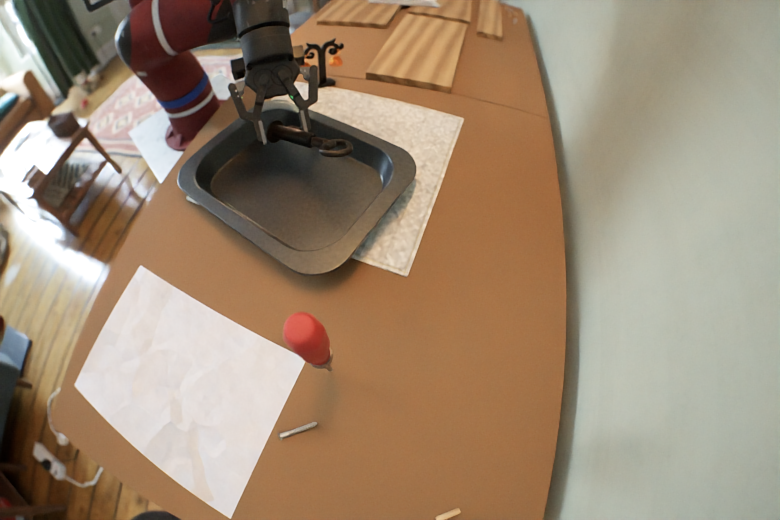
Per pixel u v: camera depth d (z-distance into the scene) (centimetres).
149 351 38.2
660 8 26.0
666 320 25.3
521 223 50.6
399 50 73.2
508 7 104.3
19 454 72.7
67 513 67.1
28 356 96.7
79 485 74.7
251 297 43.1
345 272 45.5
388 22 83.3
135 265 44.5
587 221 47.7
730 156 18.2
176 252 45.9
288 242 46.8
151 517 75.7
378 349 40.6
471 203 52.0
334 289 44.2
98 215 137.3
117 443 31.4
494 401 37.7
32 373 93.3
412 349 40.7
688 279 23.1
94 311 40.1
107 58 230.0
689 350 21.0
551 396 37.9
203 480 31.0
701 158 22.3
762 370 12.4
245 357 39.1
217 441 33.7
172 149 68.4
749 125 15.4
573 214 53.5
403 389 38.3
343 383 38.4
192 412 35.0
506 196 53.2
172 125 65.5
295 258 41.2
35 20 125.9
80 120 116.8
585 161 51.0
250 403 36.4
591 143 49.1
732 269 17.6
